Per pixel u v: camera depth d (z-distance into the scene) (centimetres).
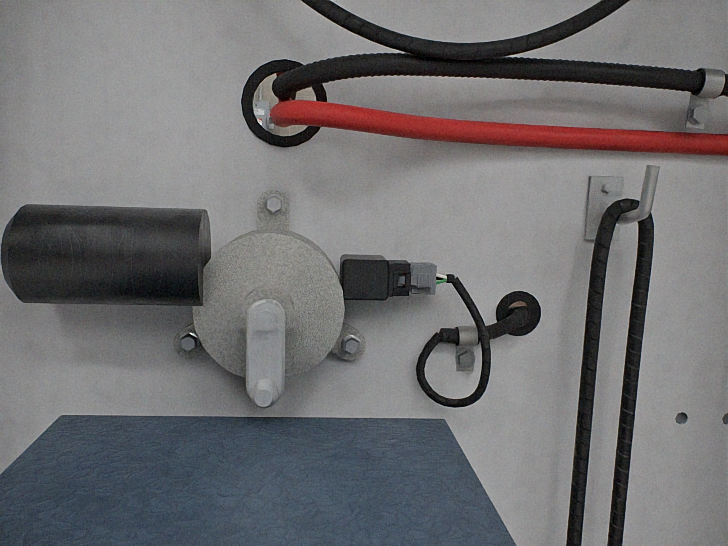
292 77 42.9
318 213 47.4
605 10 42.5
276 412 49.0
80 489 32.1
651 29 47.6
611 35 47.4
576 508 48.0
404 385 49.5
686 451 52.0
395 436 40.2
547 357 50.1
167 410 48.4
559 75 44.6
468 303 46.6
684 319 50.6
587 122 48.1
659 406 51.4
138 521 29.4
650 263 46.1
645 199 42.5
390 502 32.0
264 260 43.2
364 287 44.9
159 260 40.7
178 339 47.2
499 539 29.1
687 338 50.8
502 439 50.7
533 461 51.1
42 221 40.7
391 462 36.5
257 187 46.8
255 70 45.6
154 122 45.7
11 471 33.7
